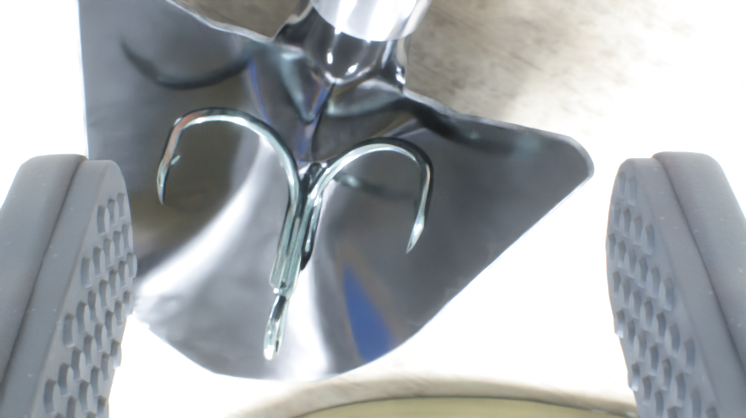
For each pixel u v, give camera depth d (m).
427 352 0.287
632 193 0.113
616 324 0.119
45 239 0.103
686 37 0.180
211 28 0.183
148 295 0.285
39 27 0.217
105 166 0.114
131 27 0.176
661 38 0.181
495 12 0.186
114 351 0.115
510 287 0.253
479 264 0.206
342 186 0.230
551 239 0.235
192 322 0.298
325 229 0.245
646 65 0.187
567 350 0.270
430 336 0.280
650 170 0.113
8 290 0.096
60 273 0.099
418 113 0.192
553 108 0.202
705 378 0.090
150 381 0.346
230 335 0.300
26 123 0.246
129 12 0.172
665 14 0.177
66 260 0.101
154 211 0.240
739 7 0.171
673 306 0.100
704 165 0.114
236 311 0.290
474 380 0.294
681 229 0.105
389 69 0.176
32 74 0.231
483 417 0.295
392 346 0.252
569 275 0.244
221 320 0.295
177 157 0.199
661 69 0.187
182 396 0.350
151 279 0.278
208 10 0.202
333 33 0.167
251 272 0.272
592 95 0.196
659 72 0.188
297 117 0.200
